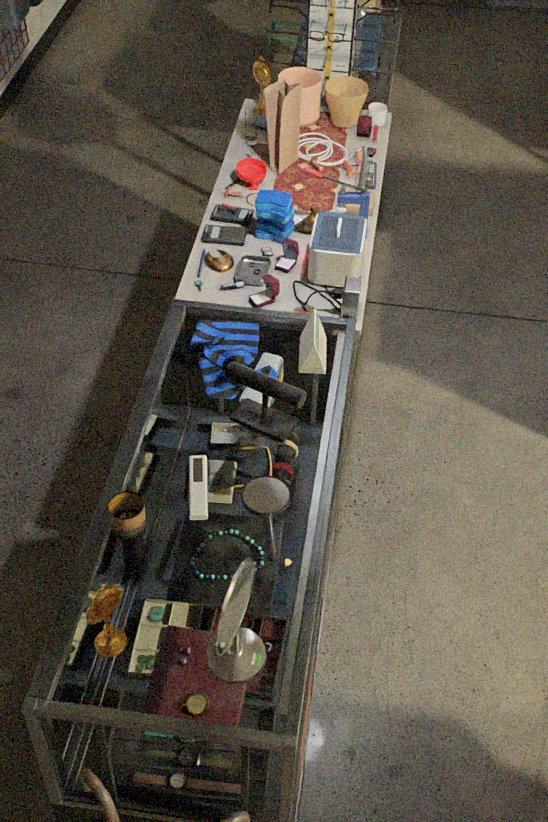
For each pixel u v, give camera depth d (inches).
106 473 136.43
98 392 147.79
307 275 111.50
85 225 178.22
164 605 95.56
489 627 120.69
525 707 113.48
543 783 107.45
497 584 125.18
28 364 151.71
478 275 171.00
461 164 196.49
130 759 84.79
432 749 109.55
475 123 207.93
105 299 163.50
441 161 197.14
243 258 112.68
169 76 218.81
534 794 106.58
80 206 182.41
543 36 236.79
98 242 174.71
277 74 221.09
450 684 115.12
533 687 115.28
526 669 116.87
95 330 157.85
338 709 112.45
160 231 177.70
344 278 108.63
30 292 164.16
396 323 161.26
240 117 136.16
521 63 227.12
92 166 192.13
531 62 227.52
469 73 223.42
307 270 110.14
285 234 114.54
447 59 227.98
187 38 231.94
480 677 115.90
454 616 121.61
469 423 145.34
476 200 187.54
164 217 180.85
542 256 175.32
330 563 126.63
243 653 73.41
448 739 110.43
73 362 152.34
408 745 109.77
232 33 234.53
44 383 148.83
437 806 105.25
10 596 121.98
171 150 197.30
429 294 166.92
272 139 124.18
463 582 125.21
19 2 186.02
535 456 141.02
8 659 115.93
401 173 193.70
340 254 106.41
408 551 128.36
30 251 172.15
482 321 162.17
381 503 133.96
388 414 146.19
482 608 122.57
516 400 149.09
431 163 196.54
